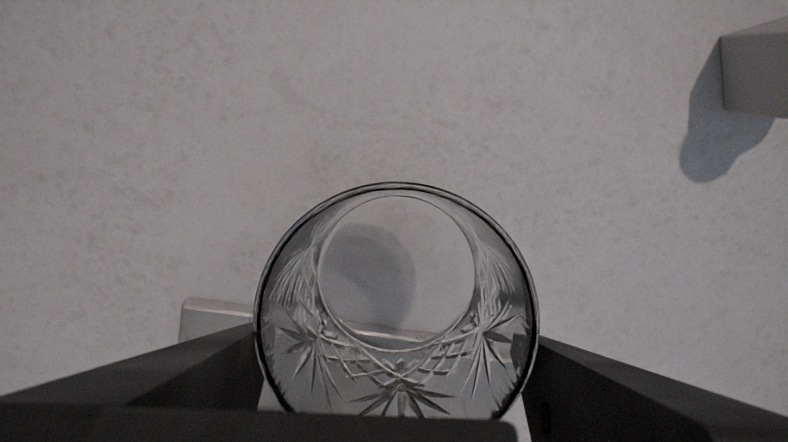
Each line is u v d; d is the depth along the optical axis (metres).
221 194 0.295
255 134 0.287
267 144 0.289
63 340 0.311
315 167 0.296
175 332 0.317
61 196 0.286
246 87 0.279
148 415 0.063
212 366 0.106
